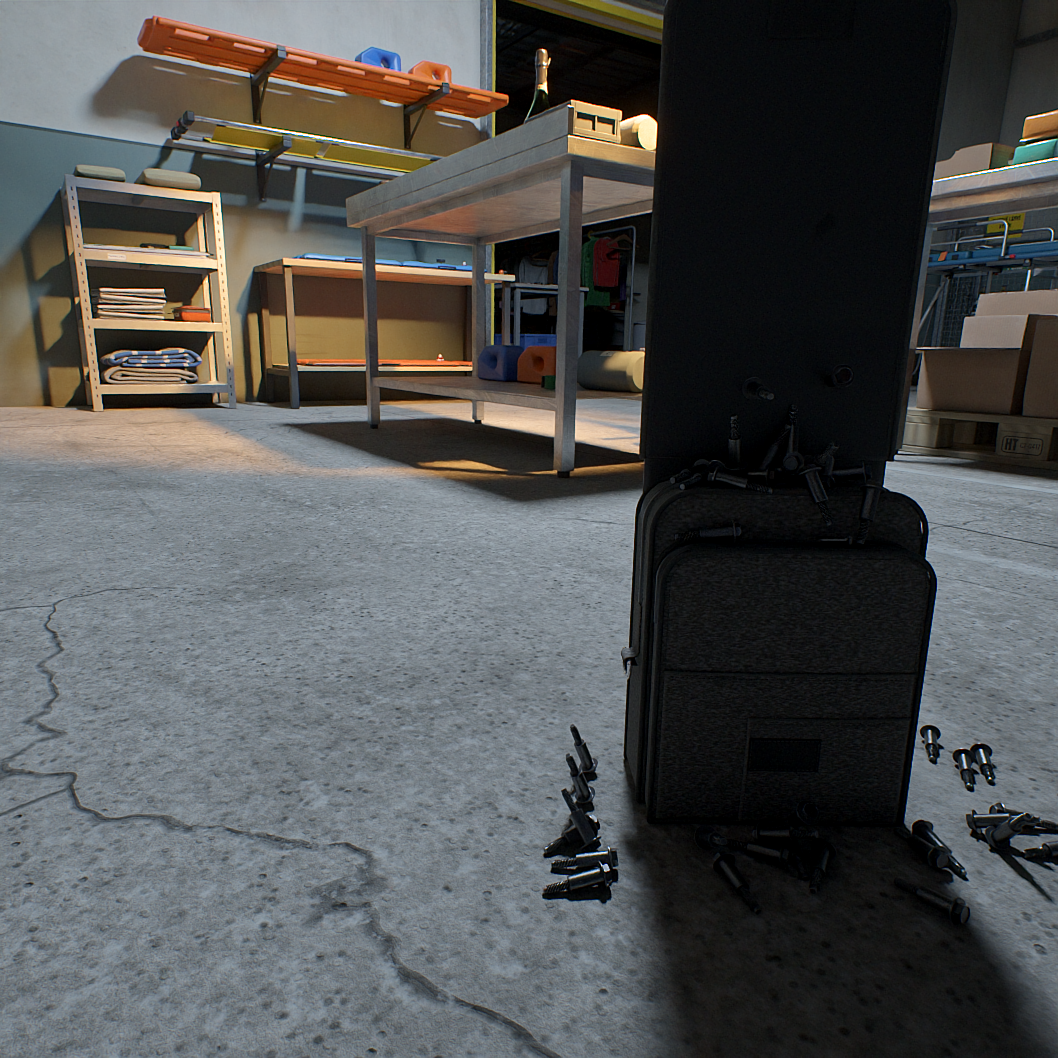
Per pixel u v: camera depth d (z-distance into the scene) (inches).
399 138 174.66
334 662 32.69
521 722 27.74
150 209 151.78
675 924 18.25
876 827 22.10
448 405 170.44
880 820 22.03
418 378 117.72
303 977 16.61
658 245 21.56
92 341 137.70
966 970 17.18
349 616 38.19
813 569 20.35
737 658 20.80
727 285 21.80
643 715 22.30
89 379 151.80
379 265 157.28
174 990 16.28
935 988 16.68
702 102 20.71
